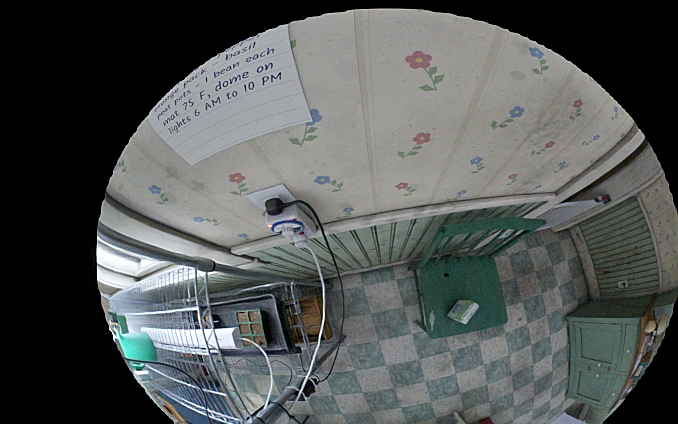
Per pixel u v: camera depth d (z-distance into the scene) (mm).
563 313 1265
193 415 430
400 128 202
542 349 1187
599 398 520
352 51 81
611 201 753
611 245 995
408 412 1069
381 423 1035
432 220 574
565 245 1434
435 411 1068
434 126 205
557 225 1380
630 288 791
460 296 875
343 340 1118
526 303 1298
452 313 804
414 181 343
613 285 998
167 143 90
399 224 549
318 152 217
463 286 888
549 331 1228
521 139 235
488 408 1055
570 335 1166
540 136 222
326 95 131
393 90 140
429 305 864
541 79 96
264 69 73
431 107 170
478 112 179
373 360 1193
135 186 101
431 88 140
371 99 149
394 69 111
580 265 1383
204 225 291
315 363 661
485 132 220
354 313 1281
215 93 72
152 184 127
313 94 126
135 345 134
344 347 1215
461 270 909
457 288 886
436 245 634
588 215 1015
